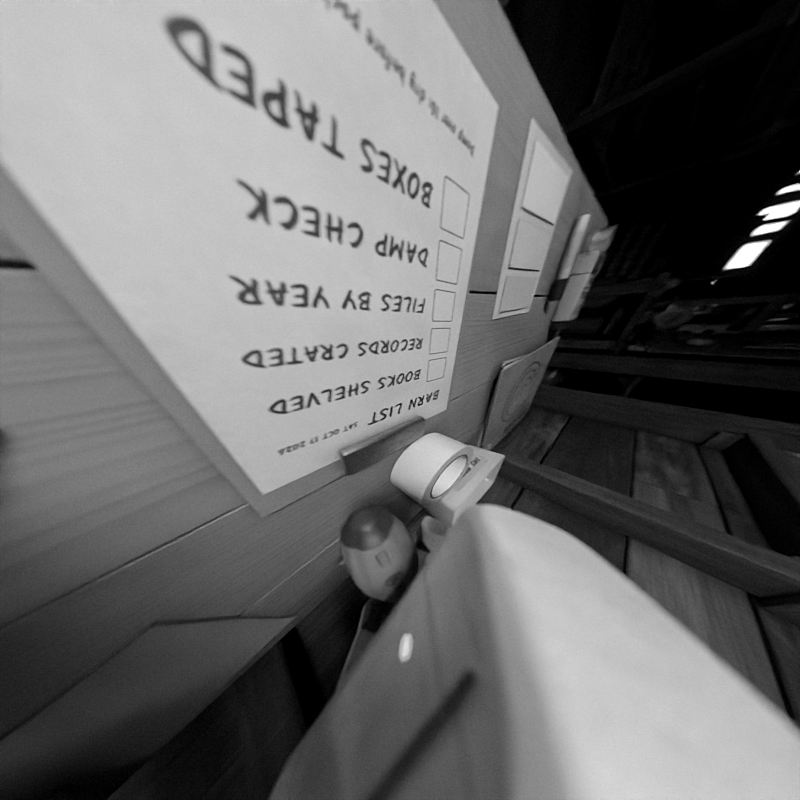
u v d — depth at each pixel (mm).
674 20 1565
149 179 56
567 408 872
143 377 73
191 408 86
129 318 64
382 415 173
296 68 64
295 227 81
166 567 112
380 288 118
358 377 137
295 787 69
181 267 67
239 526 132
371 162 88
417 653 55
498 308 234
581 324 2490
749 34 801
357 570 90
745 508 452
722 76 3358
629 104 1039
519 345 346
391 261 115
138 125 52
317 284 96
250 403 99
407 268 125
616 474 560
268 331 91
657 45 1561
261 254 78
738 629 287
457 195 125
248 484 119
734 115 1173
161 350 72
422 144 99
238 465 110
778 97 1102
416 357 169
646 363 1396
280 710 204
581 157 1548
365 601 338
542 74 977
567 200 232
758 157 1719
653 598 322
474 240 153
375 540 88
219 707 251
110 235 56
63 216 51
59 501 75
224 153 63
